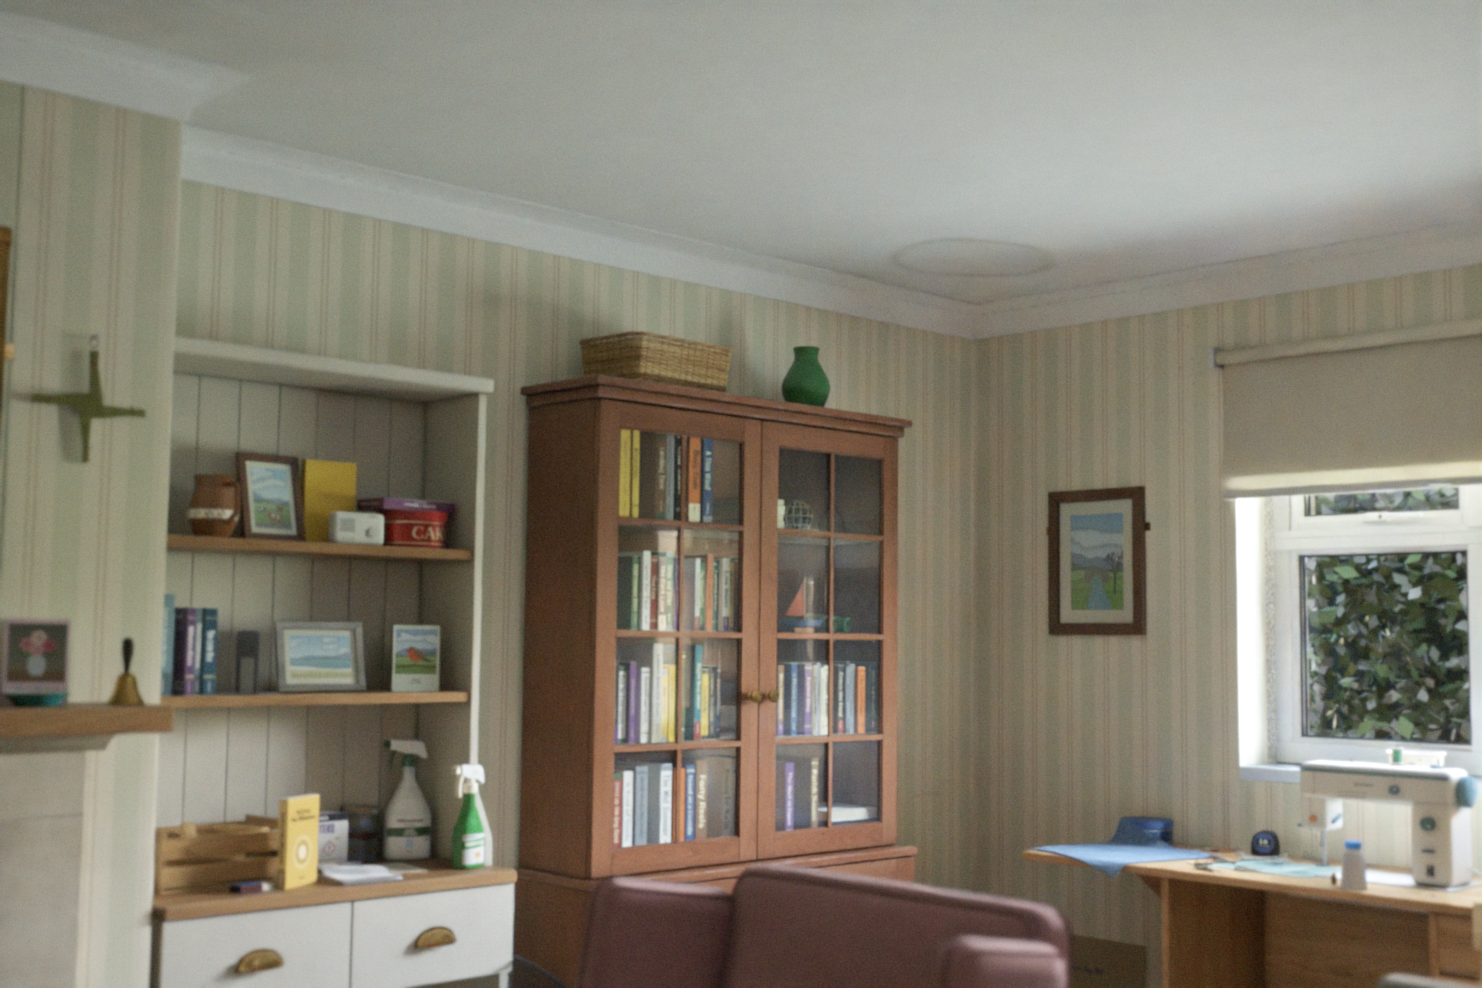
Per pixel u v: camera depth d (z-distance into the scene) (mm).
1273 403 4728
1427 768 4080
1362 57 3100
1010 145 3678
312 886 3414
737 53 3118
